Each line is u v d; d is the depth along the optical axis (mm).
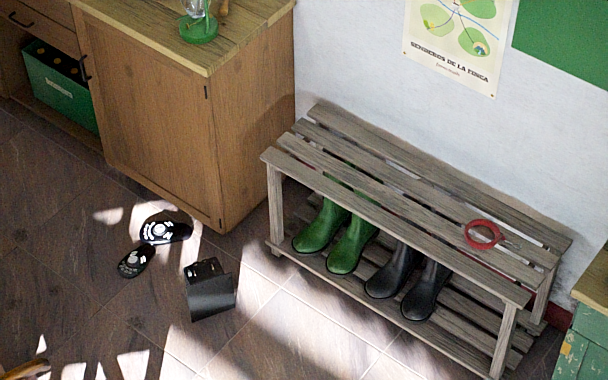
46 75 4006
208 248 3796
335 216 3676
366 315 3596
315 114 3513
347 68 3401
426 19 3022
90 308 3624
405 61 3198
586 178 3012
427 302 3483
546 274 3278
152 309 3619
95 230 3856
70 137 4177
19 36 4092
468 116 3171
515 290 3024
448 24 2978
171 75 3283
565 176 3063
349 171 3340
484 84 3037
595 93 2789
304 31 3424
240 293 3662
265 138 3649
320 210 3679
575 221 3158
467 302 3543
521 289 3026
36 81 4098
